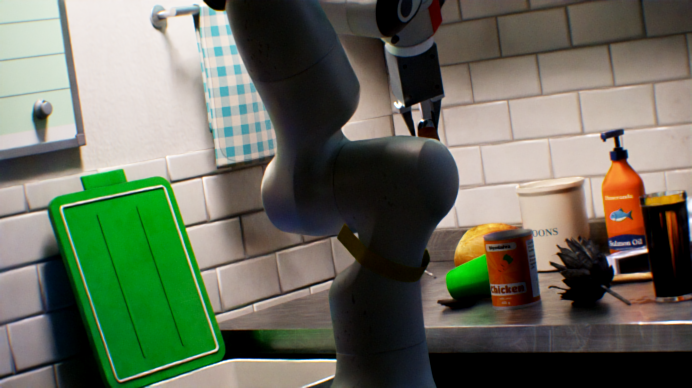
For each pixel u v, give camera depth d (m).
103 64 2.509
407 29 2.241
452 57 2.960
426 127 2.375
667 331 2.060
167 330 2.451
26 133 2.362
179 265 2.510
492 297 2.380
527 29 2.846
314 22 1.750
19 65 2.358
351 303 1.864
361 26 2.146
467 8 2.920
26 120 2.363
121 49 2.541
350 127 2.966
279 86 1.766
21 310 2.347
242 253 2.723
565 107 2.821
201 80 2.678
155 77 2.596
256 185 2.760
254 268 2.743
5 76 2.336
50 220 2.359
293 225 1.909
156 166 2.580
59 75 2.418
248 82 2.656
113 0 2.533
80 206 2.398
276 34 1.732
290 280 2.813
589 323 2.140
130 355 2.382
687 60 2.655
